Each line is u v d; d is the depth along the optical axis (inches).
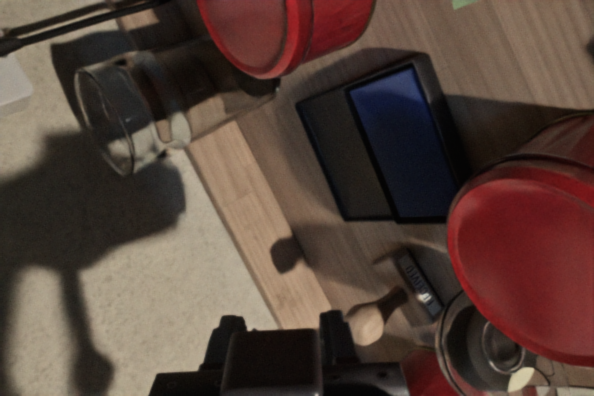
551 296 9.76
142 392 18.82
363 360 22.35
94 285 18.53
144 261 19.48
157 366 19.19
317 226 20.27
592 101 10.31
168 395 7.62
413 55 13.10
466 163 13.18
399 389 7.51
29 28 18.63
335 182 17.86
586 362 9.78
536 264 9.69
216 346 9.14
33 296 17.56
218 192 20.51
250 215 21.04
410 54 13.16
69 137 18.79
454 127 13.00
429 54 12.72
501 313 10.95
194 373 8.07
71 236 18.38
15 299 17.29
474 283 11.16
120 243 19.15
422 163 13.76
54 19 19.09
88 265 18.52
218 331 9.60
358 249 18.85
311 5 11.81
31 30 18.66
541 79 10.89
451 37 12.05
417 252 16.43
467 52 11.91
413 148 13.76
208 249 20.74
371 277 19.02
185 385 7.81
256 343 7.24
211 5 13.97
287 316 21.23
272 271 21.18
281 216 21.72
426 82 12.55
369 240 18.08
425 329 17.95
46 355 17.51
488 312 11.20
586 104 10.42
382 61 13.97
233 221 20.65
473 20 11.45
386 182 15.19
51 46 18.91
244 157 21.26
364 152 16.01
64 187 18.48
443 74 12.68
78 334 18.07
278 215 21.66
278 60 12.75
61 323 17.86
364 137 15.06
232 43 14.03
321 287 22.25
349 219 17.99
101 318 18.49
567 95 10.63
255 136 20.76
